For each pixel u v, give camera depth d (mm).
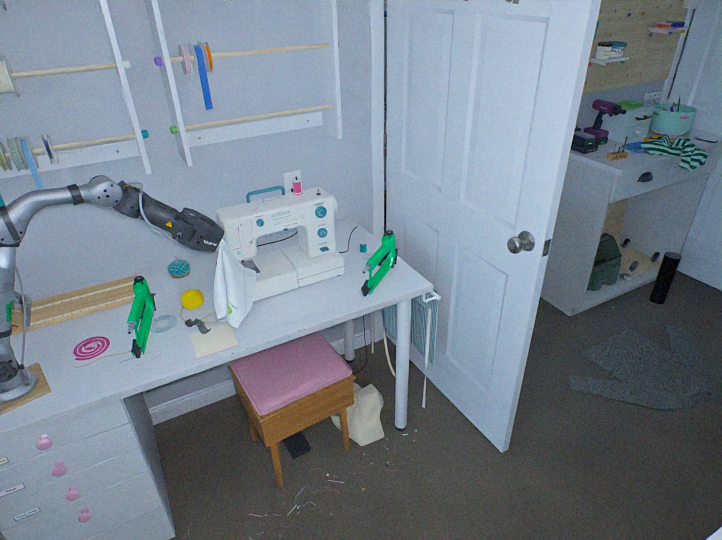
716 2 2465
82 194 1179
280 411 1632
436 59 1615
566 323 2640
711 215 2772
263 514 1756
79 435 1288
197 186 1741
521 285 1563
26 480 1275
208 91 1478
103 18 1318
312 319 1507
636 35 2394
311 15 1659
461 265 1824
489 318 1763
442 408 2155
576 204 2433
